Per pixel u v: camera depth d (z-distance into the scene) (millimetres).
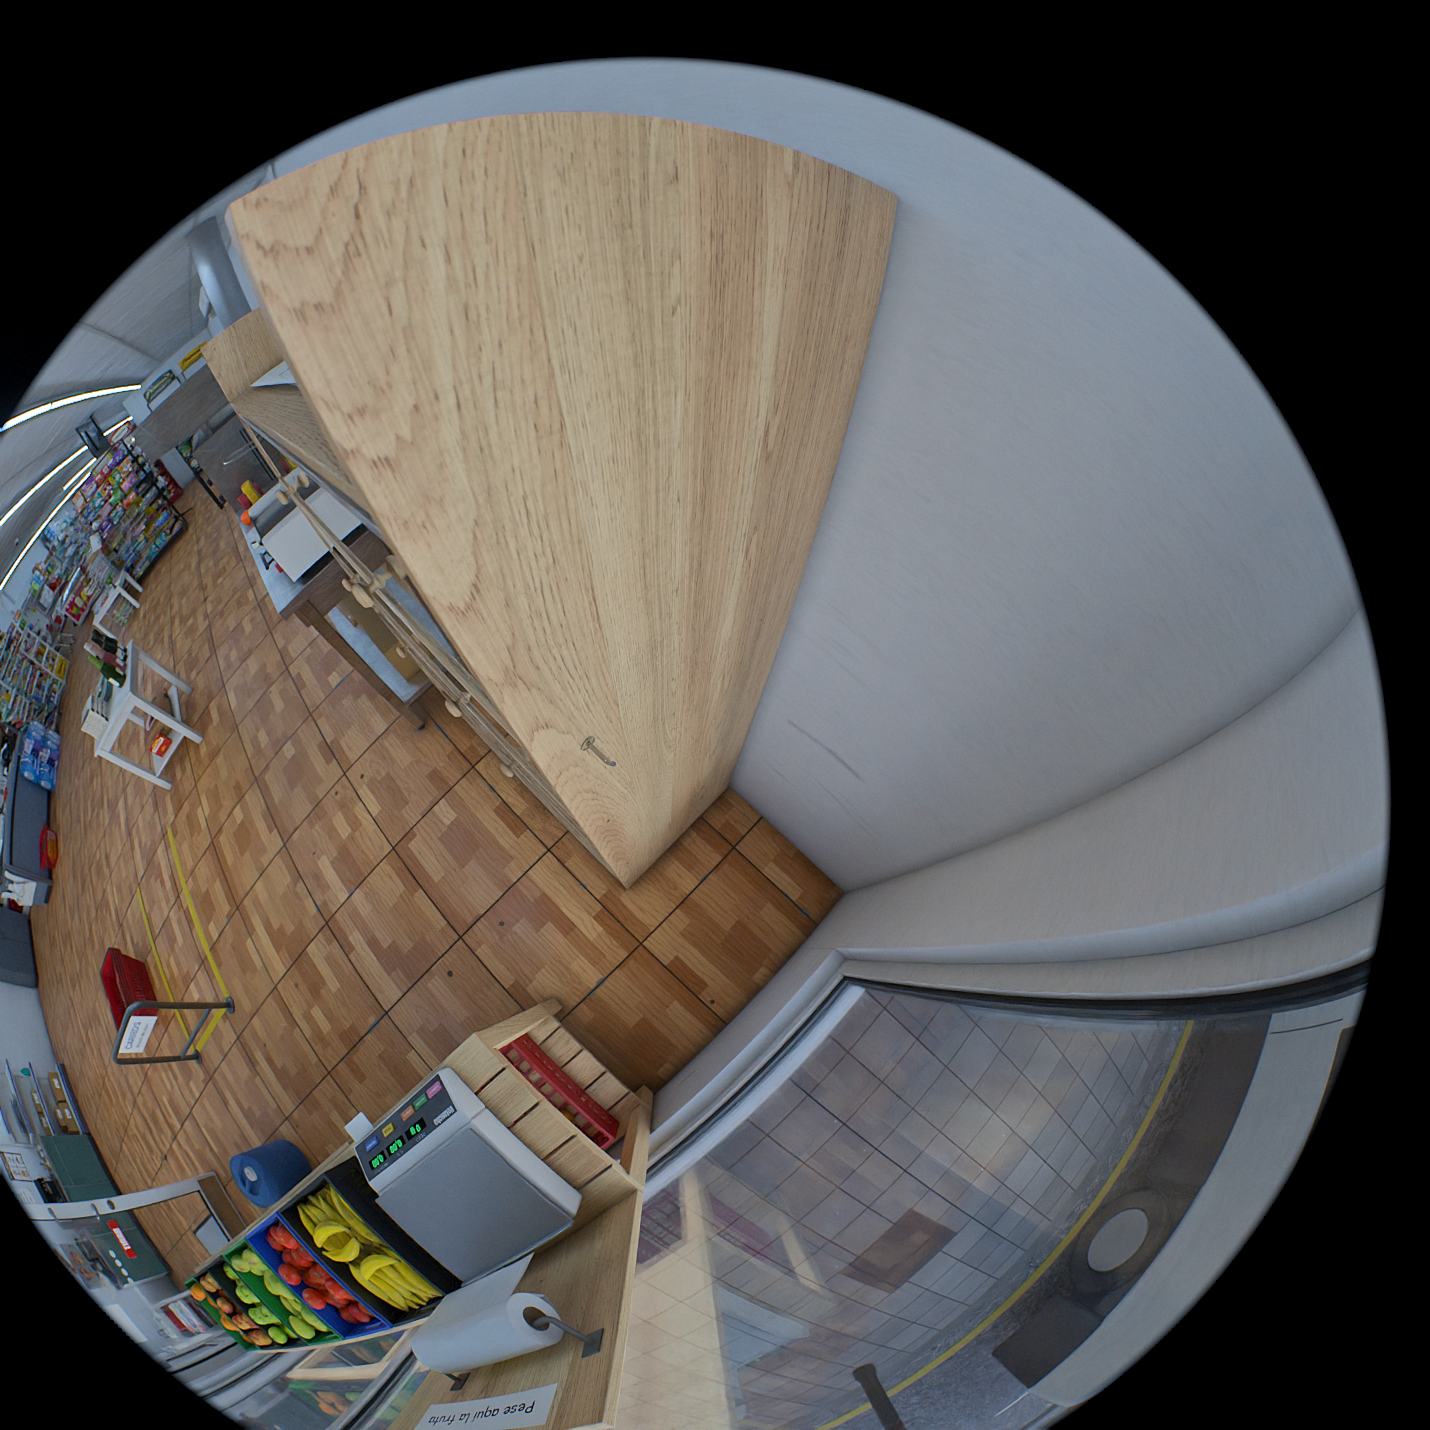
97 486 1217
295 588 920
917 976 718
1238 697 166
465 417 153
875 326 247
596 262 109
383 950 1522
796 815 1384
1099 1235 663
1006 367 187
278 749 1800
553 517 246
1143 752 339
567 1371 224
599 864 1593
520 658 328
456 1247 553
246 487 977
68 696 2402
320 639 1980
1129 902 280
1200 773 231
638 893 1560
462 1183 604
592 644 387
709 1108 1012
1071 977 347
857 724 840
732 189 76
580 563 298
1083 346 98
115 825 1754
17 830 1206
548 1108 757
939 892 803
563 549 275
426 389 127
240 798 1737
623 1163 812
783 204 91
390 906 1570
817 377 282
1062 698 421
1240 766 162
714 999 1447
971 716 586
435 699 1814
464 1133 637
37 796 1671
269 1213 607
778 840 1592
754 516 415
